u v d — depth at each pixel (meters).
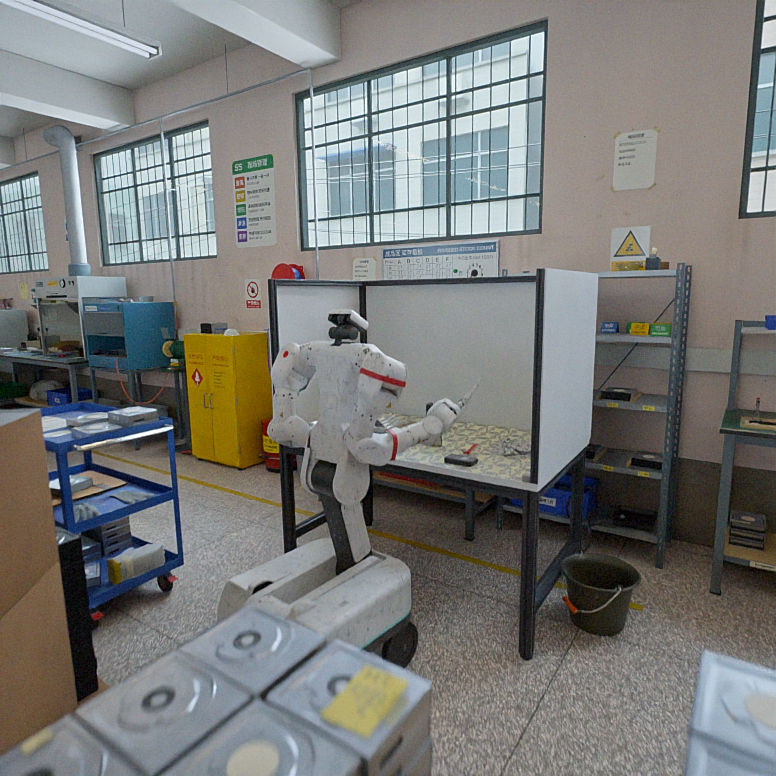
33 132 6.421
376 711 0.673
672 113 2.792
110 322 5.422
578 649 2.145
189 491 3.955
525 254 3.329
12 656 1.171
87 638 1.900
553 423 2.026
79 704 1.881
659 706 1.843
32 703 1.242
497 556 2.915
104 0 3.655
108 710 0.683
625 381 3.110
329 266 4.201
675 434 2.947
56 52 4.415
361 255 4.017
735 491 2.875
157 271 5.444
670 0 2.726
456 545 3.050
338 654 0.787
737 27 2.592
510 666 2.053
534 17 3.100
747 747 0.513
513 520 3.374
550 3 3.042
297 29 3.494
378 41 3.682
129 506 2.359
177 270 5.262
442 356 2.927
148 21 3.945
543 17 3.076
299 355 2.035
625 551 2.950
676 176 2.823
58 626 1.376
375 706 0.681
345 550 2.057
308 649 0.795
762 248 2.663
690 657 2.087
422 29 3.492
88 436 2.240
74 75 4.805
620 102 2.919
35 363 5.639
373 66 3.732
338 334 1.949
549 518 3.057
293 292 2.687
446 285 2.853
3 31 4.052
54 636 1.354
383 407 1.803
